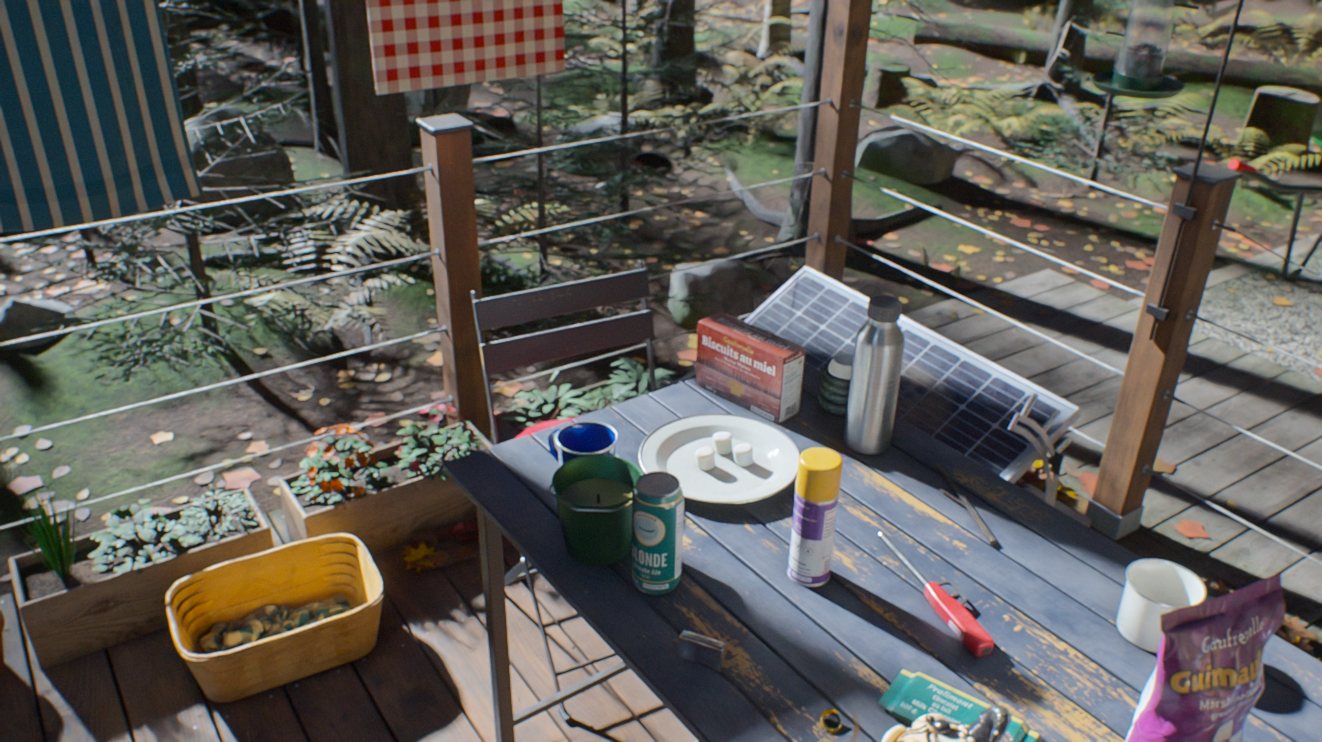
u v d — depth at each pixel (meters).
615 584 1.407
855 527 1.528
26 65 1.869
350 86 3.817
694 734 1.202
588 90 5.989
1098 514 2.718
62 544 2.328
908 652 1.308
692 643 1.268
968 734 1.030
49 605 2.181
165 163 2.064
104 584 2.228
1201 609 1.052
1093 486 2.901
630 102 5.695
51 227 1.999
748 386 1.785
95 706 2.148
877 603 1.386
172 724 2.111
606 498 1.454
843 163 3.232
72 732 2.089
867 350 1.610
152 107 2.010
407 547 2.589
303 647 2.168
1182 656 1.042
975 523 1.542
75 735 2.082
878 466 1.667
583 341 2.191
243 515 2.439
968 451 2.586
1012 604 1.392
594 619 1.348
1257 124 5.621
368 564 2.324
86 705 2.150
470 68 2.331
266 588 2.364
